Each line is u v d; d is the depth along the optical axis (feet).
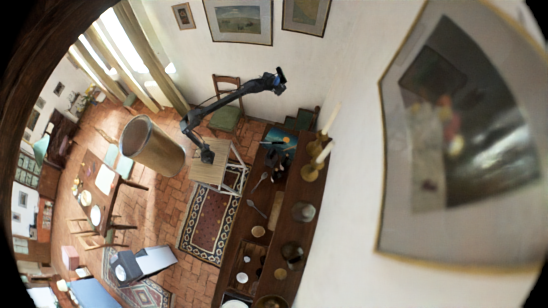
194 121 2.589
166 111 8.459
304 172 2.661
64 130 5.980
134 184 5.504
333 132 3.087
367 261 0.838
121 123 8.115
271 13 3.010
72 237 4.151
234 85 6.058
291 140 4.546
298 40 3.661
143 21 3.111
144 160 4.849
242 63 4.888
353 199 1.438
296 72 4.751
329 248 1.573
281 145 4.477
